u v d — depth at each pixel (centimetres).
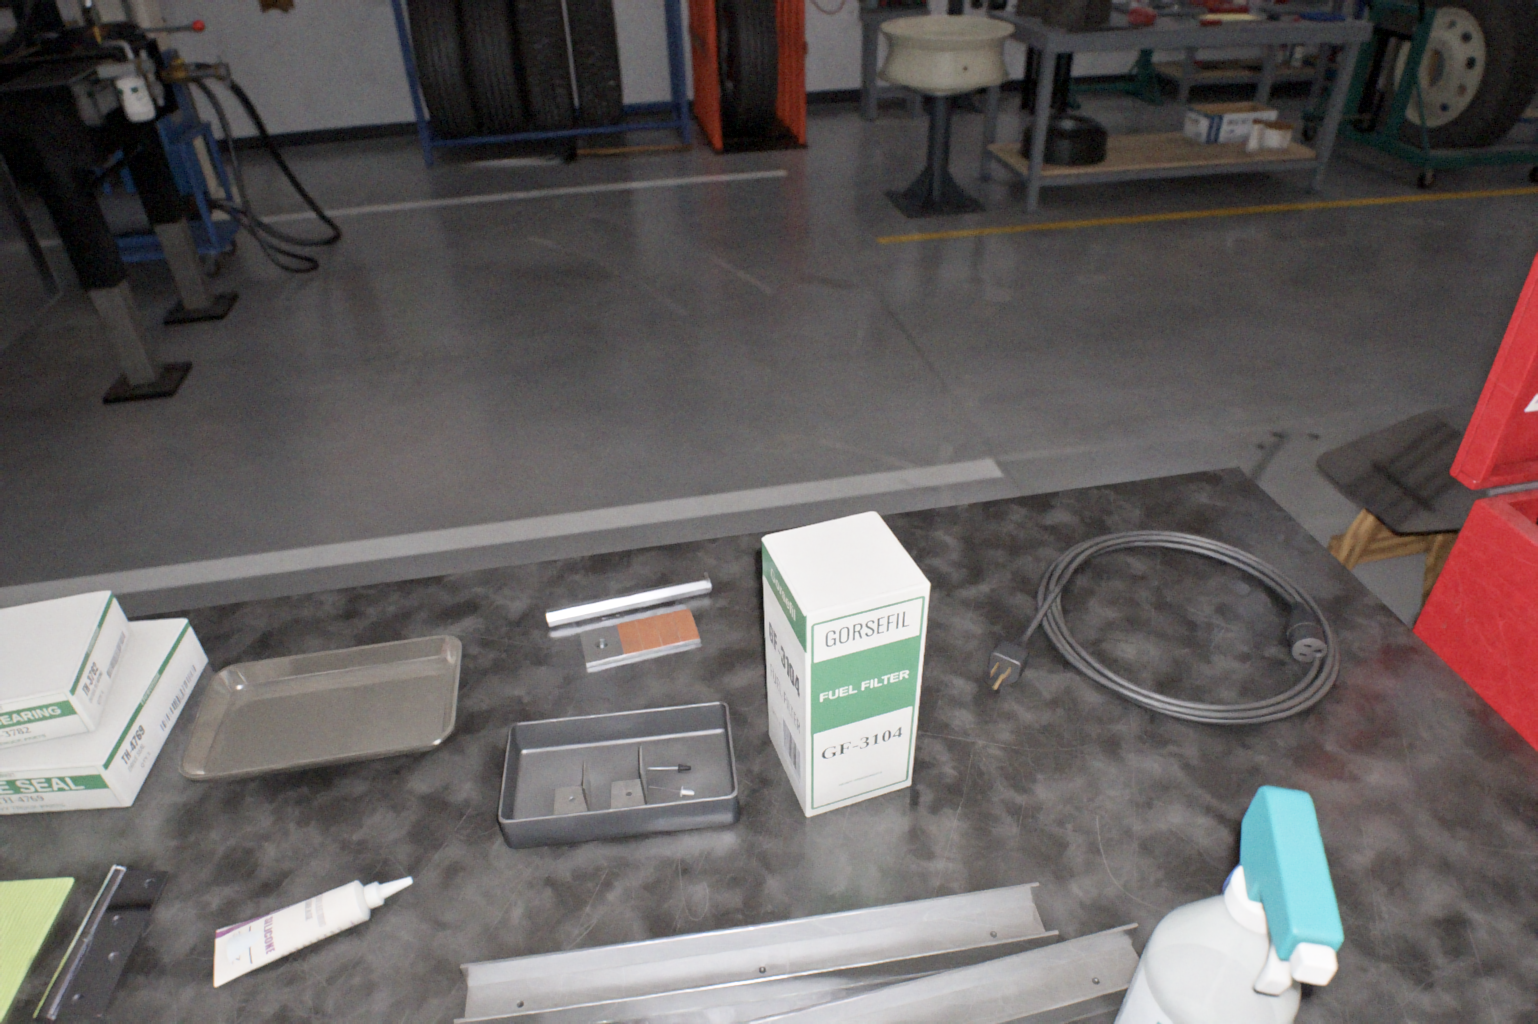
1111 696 92.8
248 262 468.1
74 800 82.9
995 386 345.3
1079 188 531.5
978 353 367.0
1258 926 50.1
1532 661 94.9
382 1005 69.3
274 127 641.4
